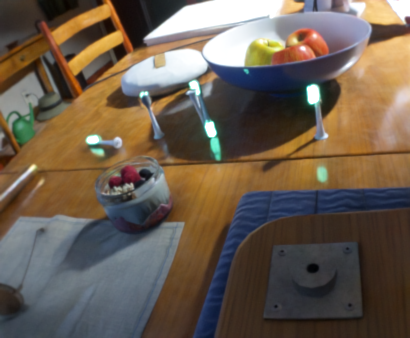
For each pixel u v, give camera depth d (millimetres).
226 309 237
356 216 282
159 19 4391
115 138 578
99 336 293
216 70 551
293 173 435
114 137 624
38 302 336
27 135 2149
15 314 323
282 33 717
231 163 480
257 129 541
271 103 602
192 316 299
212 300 271
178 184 465
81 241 407
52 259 389
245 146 510
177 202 435
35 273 374
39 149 661
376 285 226
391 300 214
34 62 2476
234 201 415
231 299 243
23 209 493
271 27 716
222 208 410
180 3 4217
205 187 448
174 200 439
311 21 694
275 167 452
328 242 267
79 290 343
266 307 229
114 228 416
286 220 296
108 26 3536
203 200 428
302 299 228
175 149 544
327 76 510
